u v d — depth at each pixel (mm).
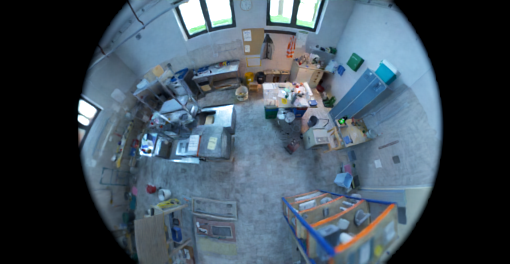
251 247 1082
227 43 1952
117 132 1144
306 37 1827
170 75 2326
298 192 1650
